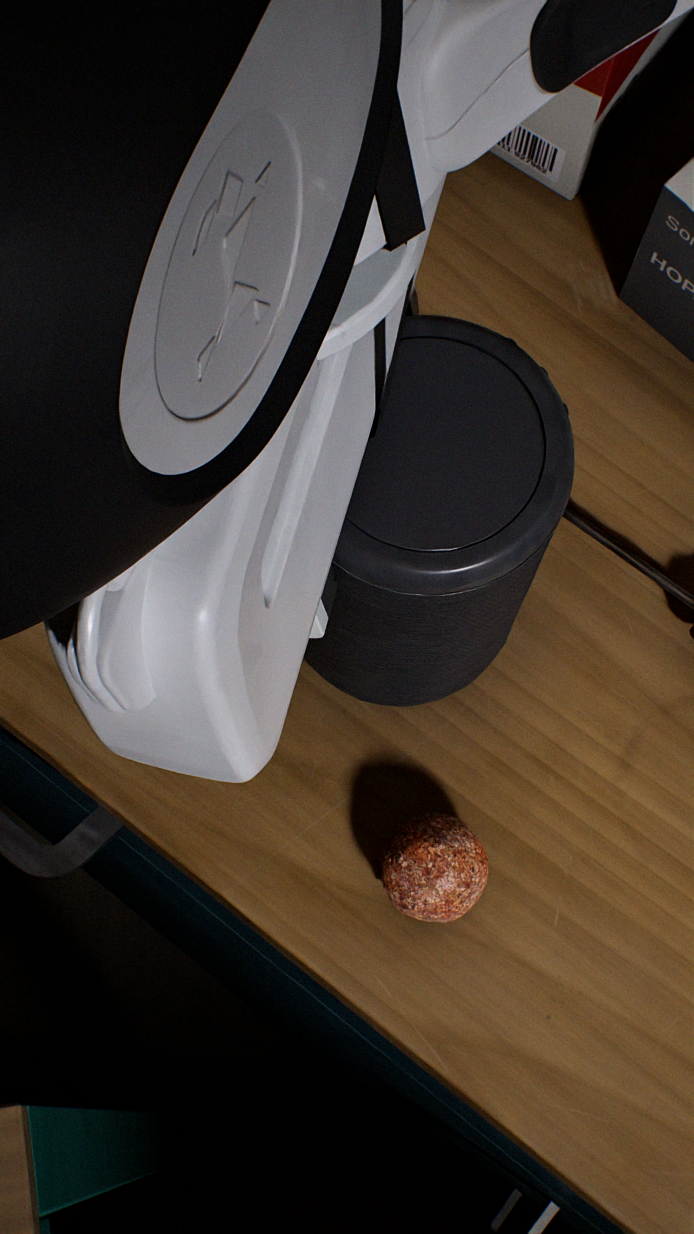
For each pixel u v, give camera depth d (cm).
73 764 53.9
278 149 18.1
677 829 53.8
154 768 53.9
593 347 58.3
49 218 14.9
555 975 52.5
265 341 19.5
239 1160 134.8
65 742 54.0
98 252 15.2
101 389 16.0
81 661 29.6
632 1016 52.2
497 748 54.4
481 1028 52.0
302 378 20.2
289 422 32.4
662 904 53.2
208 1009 137.9
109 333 15.6
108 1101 135.7
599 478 57.0
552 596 55.8
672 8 29.6
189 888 69.1
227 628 31.4
